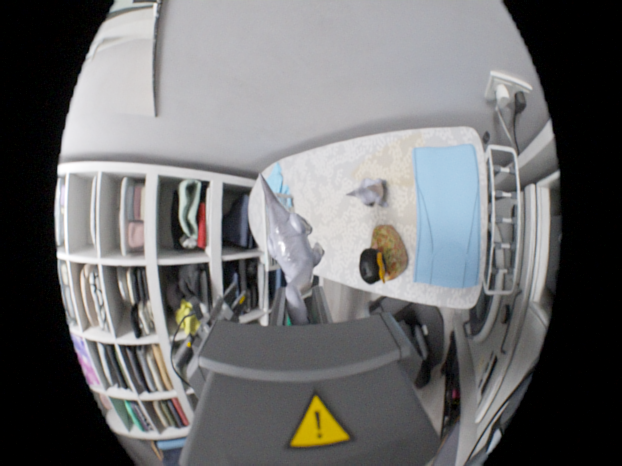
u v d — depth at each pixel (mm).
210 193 803
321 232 565
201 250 892
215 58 213
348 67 257
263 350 55
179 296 716
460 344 513
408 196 371
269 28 180
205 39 165
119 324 350
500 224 307
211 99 330
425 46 153
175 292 698
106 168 276
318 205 576
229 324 65
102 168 252
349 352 54
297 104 391
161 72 179
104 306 239
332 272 530
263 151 730
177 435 382
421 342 721
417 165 329
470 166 231
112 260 323
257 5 138
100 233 269
